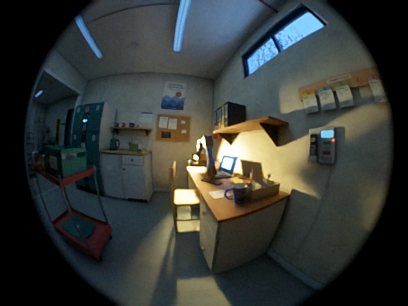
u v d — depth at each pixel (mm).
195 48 1339
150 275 292
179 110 2148
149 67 1710
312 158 432
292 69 545
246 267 461
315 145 422
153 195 1812
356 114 152
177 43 1137
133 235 699
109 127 1494
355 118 164
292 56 498
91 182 1070
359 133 146
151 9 410
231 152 1534
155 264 432
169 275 353
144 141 1917
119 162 1338
